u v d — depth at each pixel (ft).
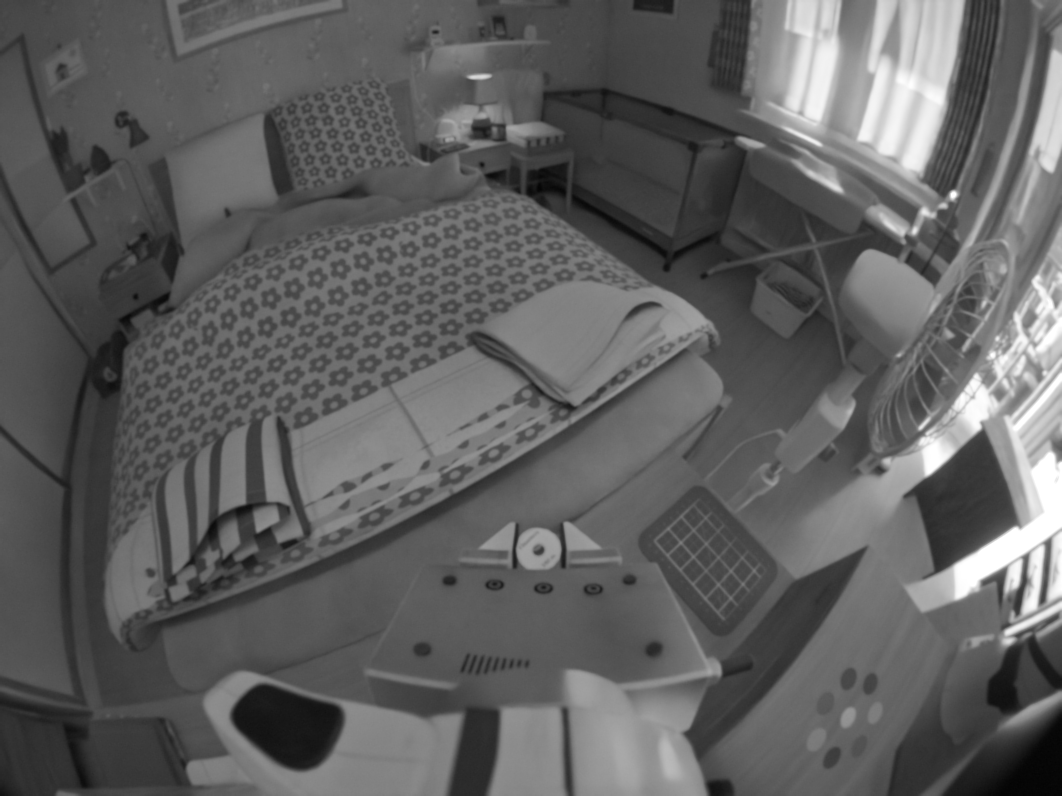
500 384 2.286
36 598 1.441
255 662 1.375
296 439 2.261
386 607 1.711
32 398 2.895
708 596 1.131
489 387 2.274
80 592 2.228
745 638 0.973
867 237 4.304
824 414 1.272
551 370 2.133
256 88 4.667
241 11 3.698
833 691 0.462
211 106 4.393
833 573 0.826
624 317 2.351
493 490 2.224
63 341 4.086
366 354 2.823
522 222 3.976
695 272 6.687
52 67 2.129
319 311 3.161
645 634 0.334
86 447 3.820
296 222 4.319
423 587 0.459
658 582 0.435
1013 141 1.390
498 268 3.543
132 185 4.215
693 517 1.382
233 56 4.115
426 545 1.961
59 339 3.971
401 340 2.920
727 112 5.947
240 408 2.474
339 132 5.115
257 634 1.471
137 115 3.663
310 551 1.593
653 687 0.255
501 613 0.403
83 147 3.268
